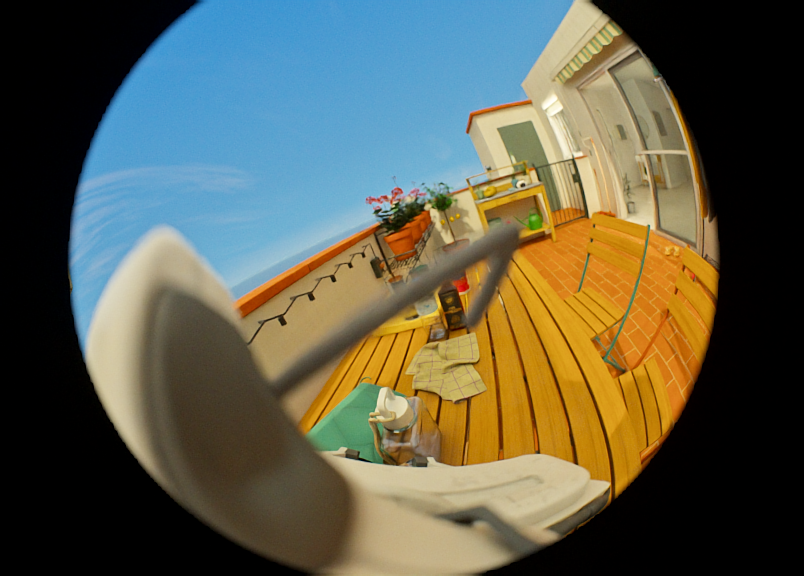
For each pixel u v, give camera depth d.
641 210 1.676
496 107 3.369
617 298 0.989
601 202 2.291
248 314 0.451
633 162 2.382
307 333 0.623
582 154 2.350
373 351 0.639
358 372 0.552
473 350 0.464
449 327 0.576
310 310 0.670
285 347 0.525
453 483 0.058
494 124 3.584
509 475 0.055
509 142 3.602
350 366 0.599
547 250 2.373
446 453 0.240
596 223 0.682
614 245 0.552
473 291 0.750
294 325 0.586
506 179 2.821
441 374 0.435
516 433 0.219
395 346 0.620
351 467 0.072
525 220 2.926
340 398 0.462
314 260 0.735
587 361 0.255
